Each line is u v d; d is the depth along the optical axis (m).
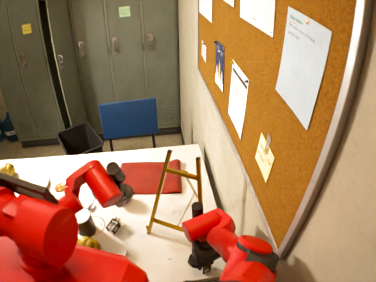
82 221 0.984
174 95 2.594
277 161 0.575
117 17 2.085
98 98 2.499
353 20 0.273
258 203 0.699
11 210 0.237
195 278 0.904
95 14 2.036
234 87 0.840
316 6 0.349
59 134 2.076
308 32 0.388
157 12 2.110
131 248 1.013
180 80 2.458
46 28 2.145
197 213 0.779
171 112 2.699
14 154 2.620
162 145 2.731
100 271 0.299
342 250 0.344
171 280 0.898
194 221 0.737
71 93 2.250
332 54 0.337
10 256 0.292
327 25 0.333
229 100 0.911
